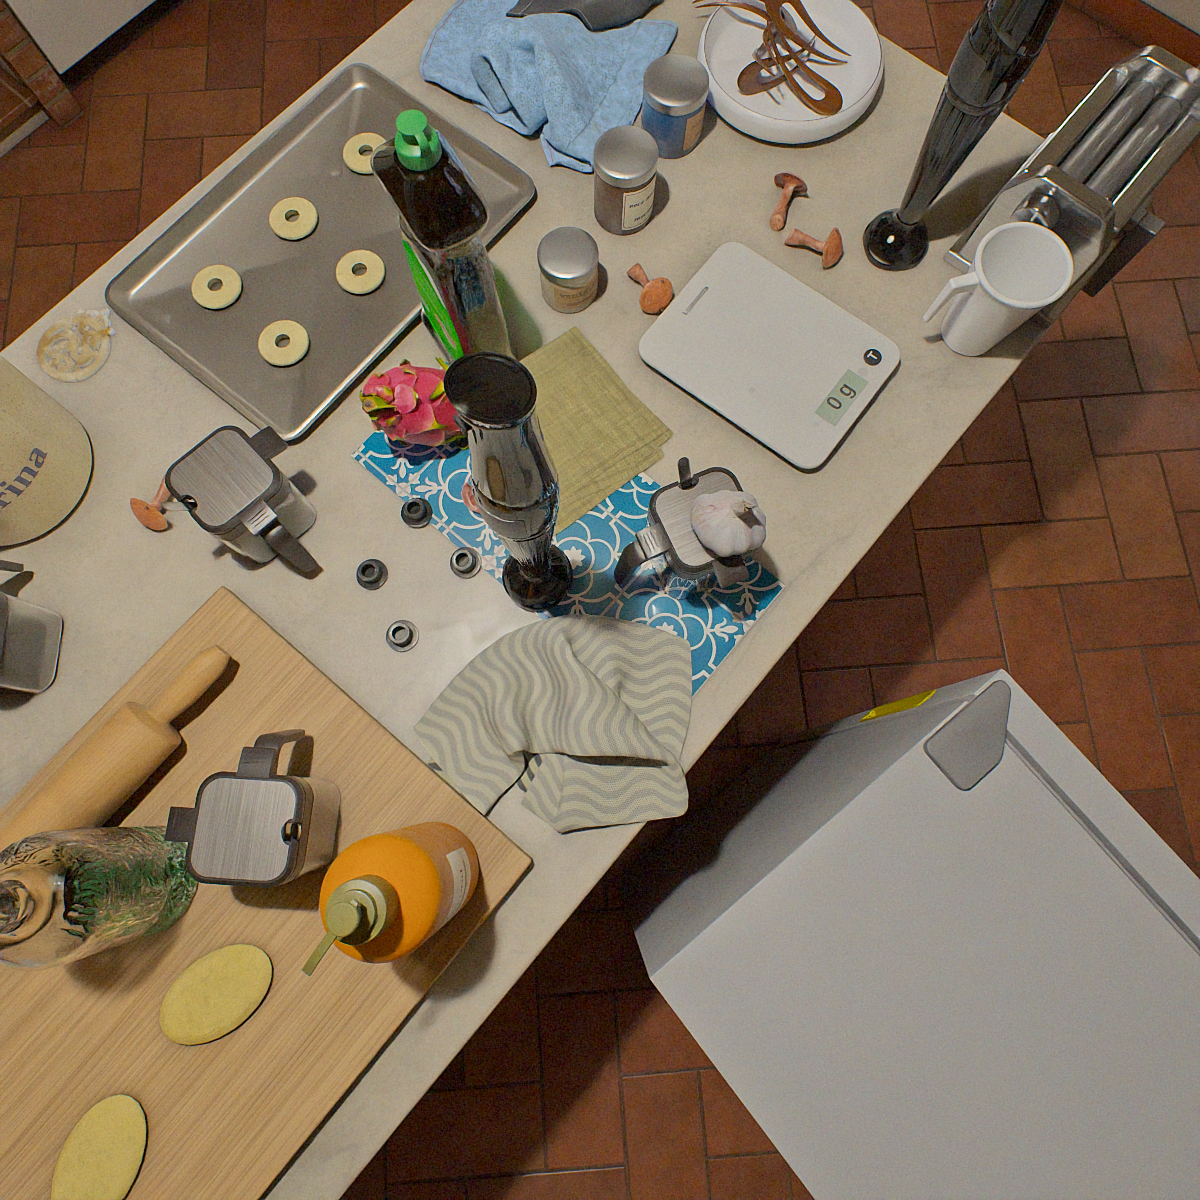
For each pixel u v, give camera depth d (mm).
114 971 639
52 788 622
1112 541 1694
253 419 758
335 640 724
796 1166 660
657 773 685
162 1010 624
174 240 817
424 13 902
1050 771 740
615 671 691
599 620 698
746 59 875
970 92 621
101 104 1975
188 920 648
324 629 726
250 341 797
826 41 838
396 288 812
